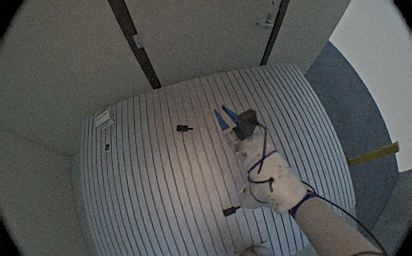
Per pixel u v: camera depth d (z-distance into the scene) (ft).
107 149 2.416
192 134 2.506
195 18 2.157
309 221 0.731
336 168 2.166
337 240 0.404
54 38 1.049
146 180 2.211
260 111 2.652
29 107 1.589
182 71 3.450
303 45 3.579
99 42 1.757
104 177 2.204
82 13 1.076
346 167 2.122
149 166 2.302
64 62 1.590
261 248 1.616
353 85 6.178
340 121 5.153
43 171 2.746
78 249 2.601
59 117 2.642
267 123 2.557
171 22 2.081
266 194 0.933
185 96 2.806
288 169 0.926
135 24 1.822
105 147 2.432
